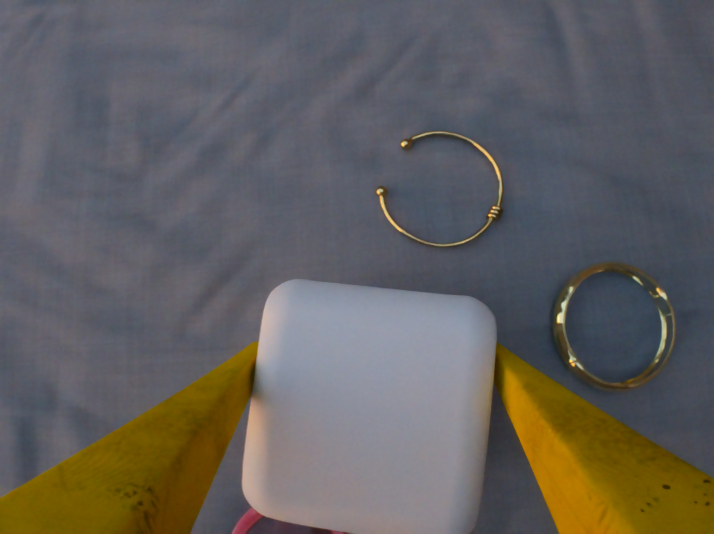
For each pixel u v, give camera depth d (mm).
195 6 270
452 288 221
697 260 211
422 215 229
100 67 269
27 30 285
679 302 208
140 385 226
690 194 218
